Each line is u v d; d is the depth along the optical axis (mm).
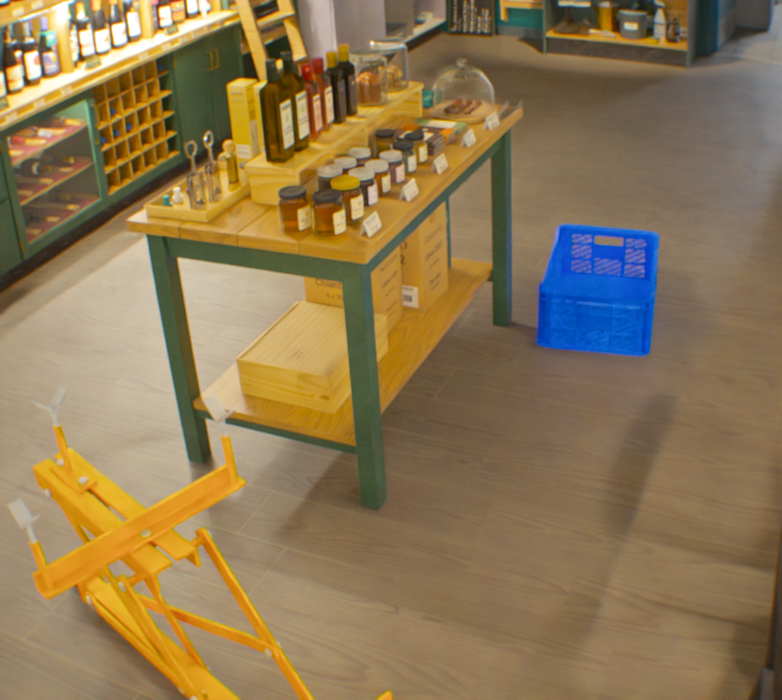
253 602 2443
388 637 2317
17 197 4026
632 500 2693
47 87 4138
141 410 3236
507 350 3431
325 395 2744
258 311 3786
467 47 7289
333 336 2906
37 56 4271
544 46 6981
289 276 4030
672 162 4963
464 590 2441
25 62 4114
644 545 2529
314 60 2631
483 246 4170
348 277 2392
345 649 2290
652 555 2493
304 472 2904
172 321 2720
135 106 4682
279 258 2474
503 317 3552
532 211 4468
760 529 2534
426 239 3137
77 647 2313
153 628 1855
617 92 6105
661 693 2088
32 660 2271
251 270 4101
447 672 2207
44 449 3066
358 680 2201
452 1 7580
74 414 3235
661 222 4304
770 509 2601
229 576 1977
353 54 2869
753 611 2275
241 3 4739
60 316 3860
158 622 2389
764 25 7811
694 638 2223
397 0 7118
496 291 3512
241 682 2209
